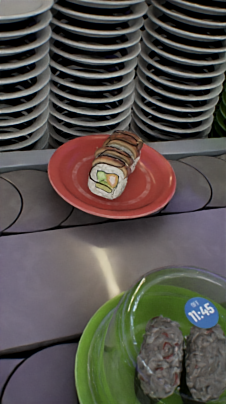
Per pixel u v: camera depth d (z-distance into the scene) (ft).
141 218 1.416
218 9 1.692
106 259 1.257
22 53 1.504
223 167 1.736
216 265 1.301
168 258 1.295
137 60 2.087
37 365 0.996
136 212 1.313
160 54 1.942
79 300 1.135
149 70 2.181
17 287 1.140
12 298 1.112
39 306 1.105
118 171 1.339
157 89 2.010
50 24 1.838
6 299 1.107
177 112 2.110
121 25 1.730
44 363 1.002
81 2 1.580
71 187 1.409
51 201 1.436
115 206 1.370
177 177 1.640
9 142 2.132
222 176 1.687
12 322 1.059
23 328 1.050
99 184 1.366
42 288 1.148
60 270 1.203
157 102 2.041
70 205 1.434
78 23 1.682
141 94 2.093
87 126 2.003
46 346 1.059
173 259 1.295
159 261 1.281
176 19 1.814
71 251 1.262
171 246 1.336
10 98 1.589
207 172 1.693
